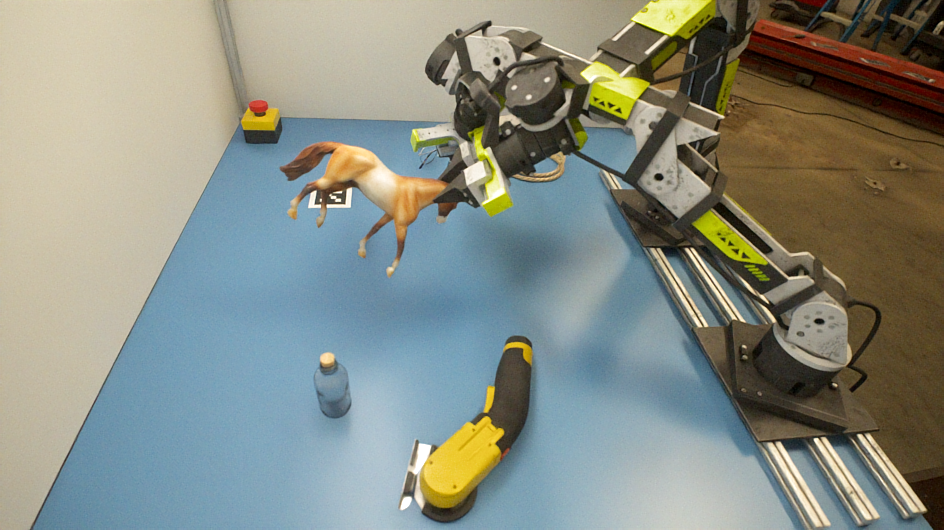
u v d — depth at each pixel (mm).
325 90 1131
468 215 929
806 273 592
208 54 934
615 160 1154
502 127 600
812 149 2995
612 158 1160
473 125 690
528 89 538
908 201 2606
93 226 575
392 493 526
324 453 552
